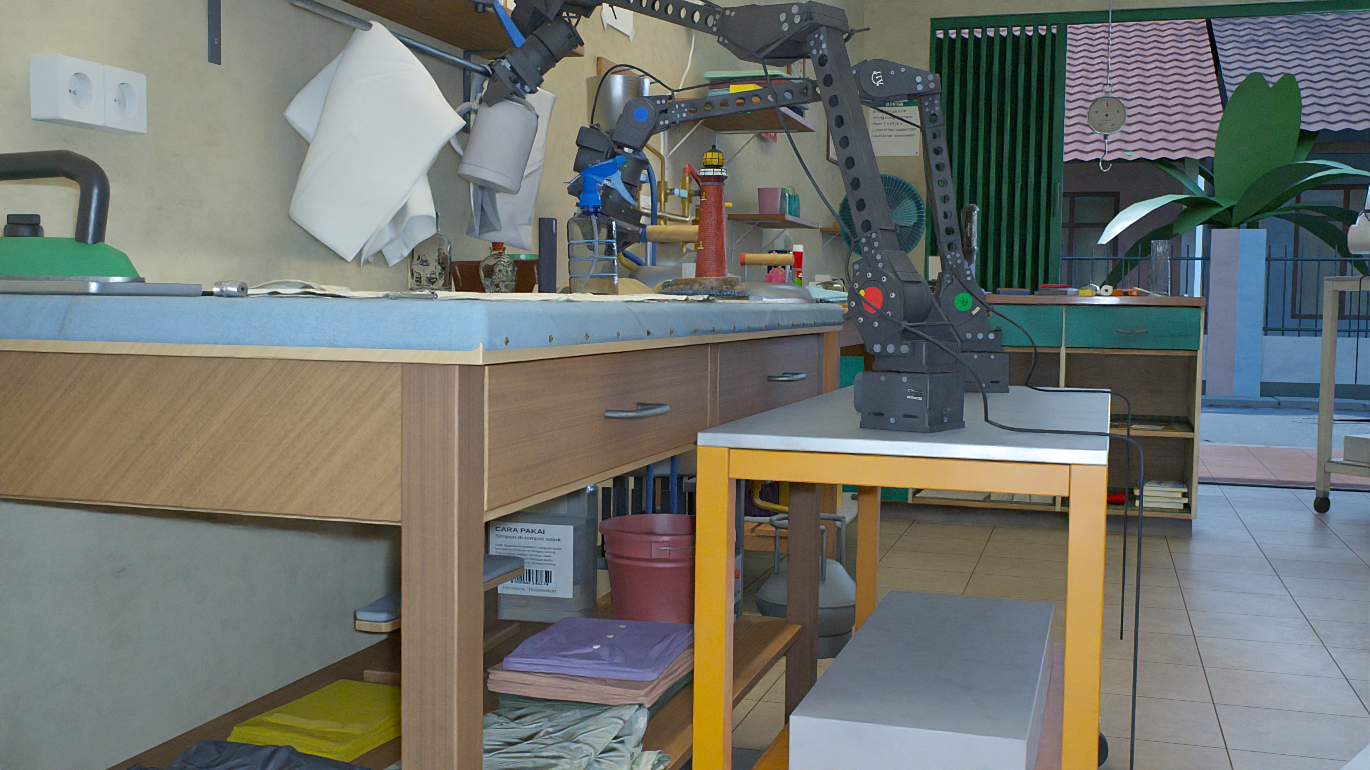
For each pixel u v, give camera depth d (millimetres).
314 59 2030
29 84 1495
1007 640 2017
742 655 2216
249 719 1752
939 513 5087
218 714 1857
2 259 1203
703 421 1705
